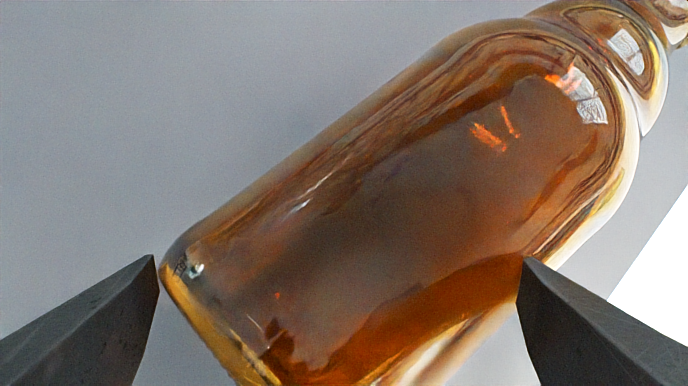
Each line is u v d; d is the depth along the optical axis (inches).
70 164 9.27
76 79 9.60
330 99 9.29
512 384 8.18
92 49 9.71
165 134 9.30
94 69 9.62
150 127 9.34
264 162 9.11
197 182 9.09
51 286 8.84
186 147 9.23
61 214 9.09
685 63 9.13
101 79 9.58
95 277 8.83
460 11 9.52
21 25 9.88
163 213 9.01
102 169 9.22
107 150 9.29
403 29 9.50
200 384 8.40
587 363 3.77
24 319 8.74
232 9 9.74
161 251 8.87
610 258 8.51
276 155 9.13
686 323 8.24
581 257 8.53
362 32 9.53
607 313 3.83
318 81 9.37
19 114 9.51
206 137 9.25
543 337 4.36
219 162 9.15
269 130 9.23
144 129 9.34
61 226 9.04
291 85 9.38
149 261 4.73
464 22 9.48
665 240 8.51
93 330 3.81
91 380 3.82
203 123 9.31
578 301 4.00
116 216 9.03
